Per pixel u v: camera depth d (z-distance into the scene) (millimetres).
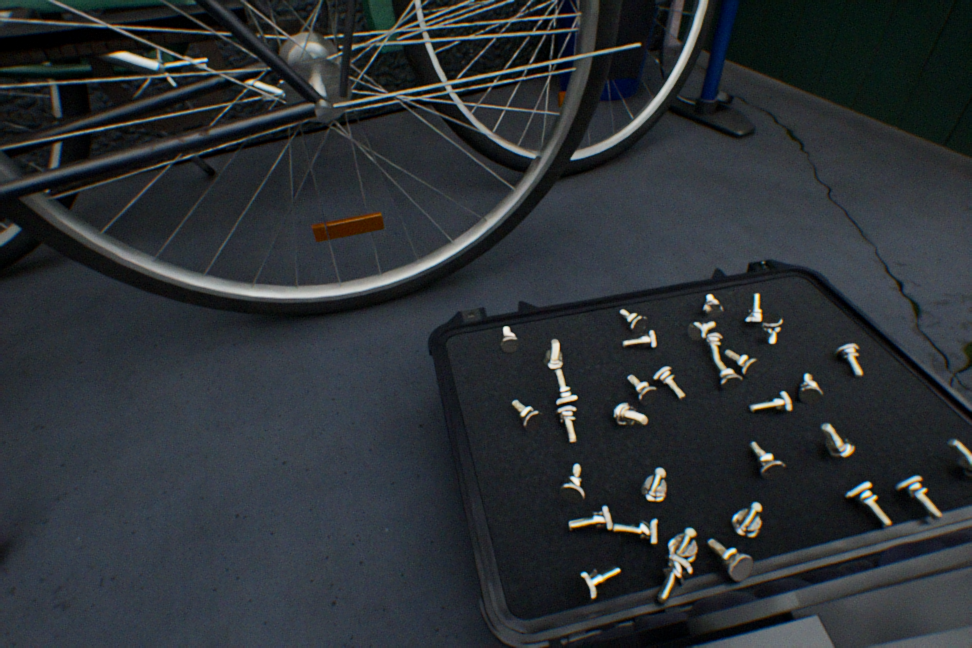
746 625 68
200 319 793
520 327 582
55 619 484
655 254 884
